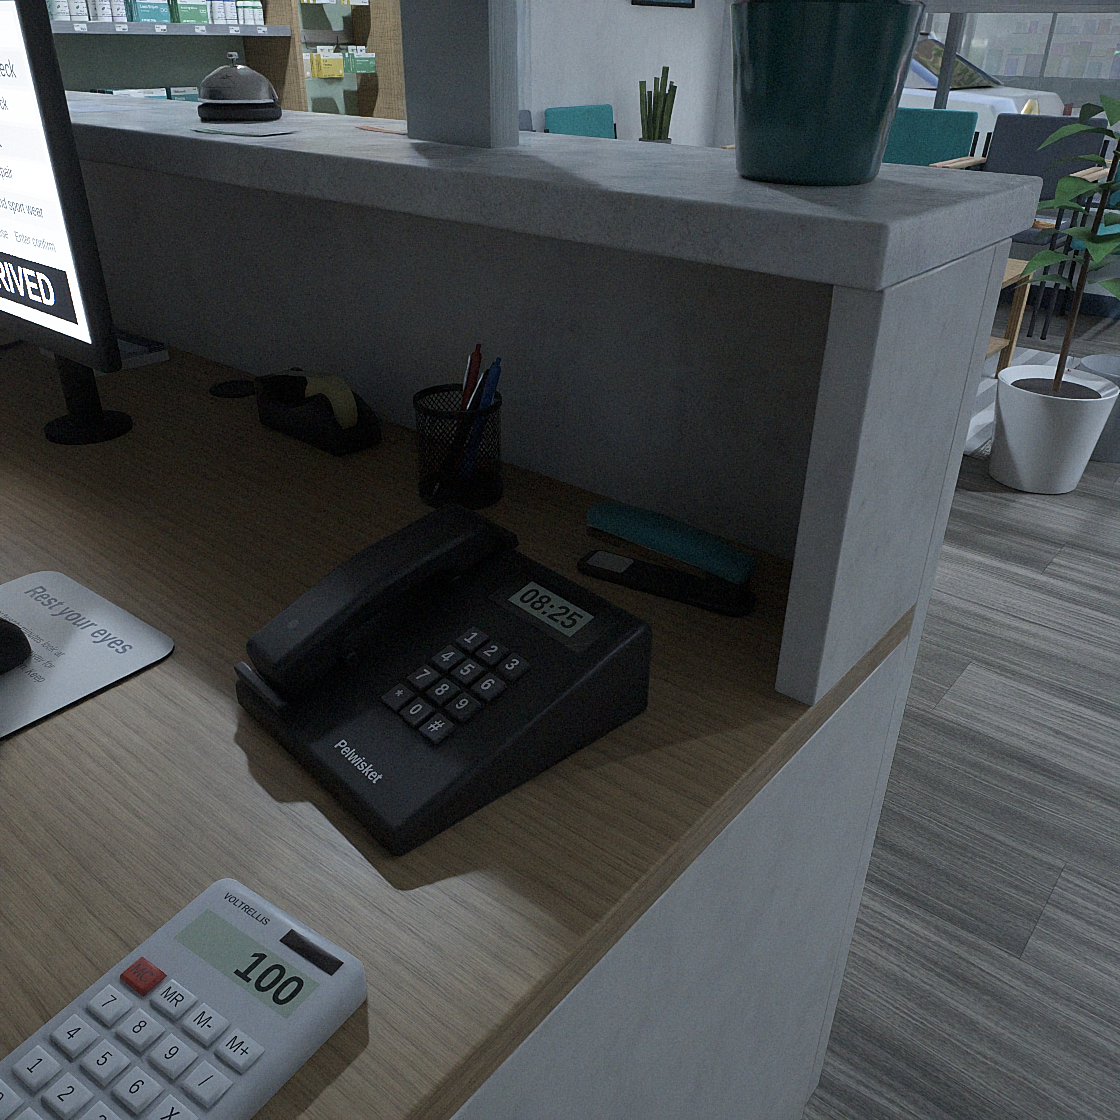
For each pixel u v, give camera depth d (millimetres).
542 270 885
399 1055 420
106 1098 387
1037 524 2630
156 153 879
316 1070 414
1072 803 1665
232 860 518
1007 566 2416
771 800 636
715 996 678
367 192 721
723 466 836
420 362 1039
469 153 750
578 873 513
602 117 4622
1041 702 1919
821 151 595
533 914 489
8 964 458
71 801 556
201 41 3128
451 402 930
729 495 843
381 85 3548
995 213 611
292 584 777
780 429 787
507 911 490
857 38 558
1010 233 649
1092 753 1783
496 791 553
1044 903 1471
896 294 524
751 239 538
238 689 625
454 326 985
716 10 5223
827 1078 1218
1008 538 2553
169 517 881
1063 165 4386
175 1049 401
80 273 772
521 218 637
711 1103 763
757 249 538
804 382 758
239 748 599
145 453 1014
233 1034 407
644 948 542
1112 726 1855
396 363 1065
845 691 689
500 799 562
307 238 1084
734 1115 835
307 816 548
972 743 1804
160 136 866
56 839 529
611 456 914
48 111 715
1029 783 1709
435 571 645
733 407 808
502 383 971
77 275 775
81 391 1034
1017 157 4494
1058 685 1971
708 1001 669
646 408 867
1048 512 2698
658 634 720
